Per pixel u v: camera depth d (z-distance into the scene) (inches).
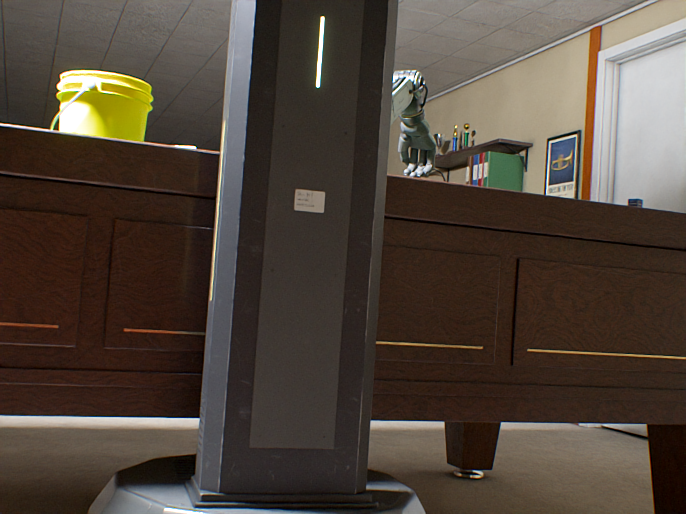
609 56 174.53
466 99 231.68
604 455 137.64
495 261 62.45
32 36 217.54
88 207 52.13
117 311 52.35
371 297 50.74
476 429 110.53
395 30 52.37
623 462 132.07
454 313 61.07
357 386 50.05
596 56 178.33
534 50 200.96
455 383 61.00
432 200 60.20
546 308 63.99
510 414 62.91
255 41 49.05
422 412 60.23
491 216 61.96
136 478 53.21
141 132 62.98
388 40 51.56
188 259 54.05
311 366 49.23
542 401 63.98
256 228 48.70
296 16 49.69
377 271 51.32
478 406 61.92
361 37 50.75
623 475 120.91
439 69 222.27
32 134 50.40
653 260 68.22
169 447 118.64
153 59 231.53
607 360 65.96
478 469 111.08
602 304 65.92
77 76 60.70
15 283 50.21
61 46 224.86
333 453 49.51
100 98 60.43
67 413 51.37
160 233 53.44
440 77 229.88
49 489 89.88
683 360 68.75
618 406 66.58
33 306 50.55
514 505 97.26
